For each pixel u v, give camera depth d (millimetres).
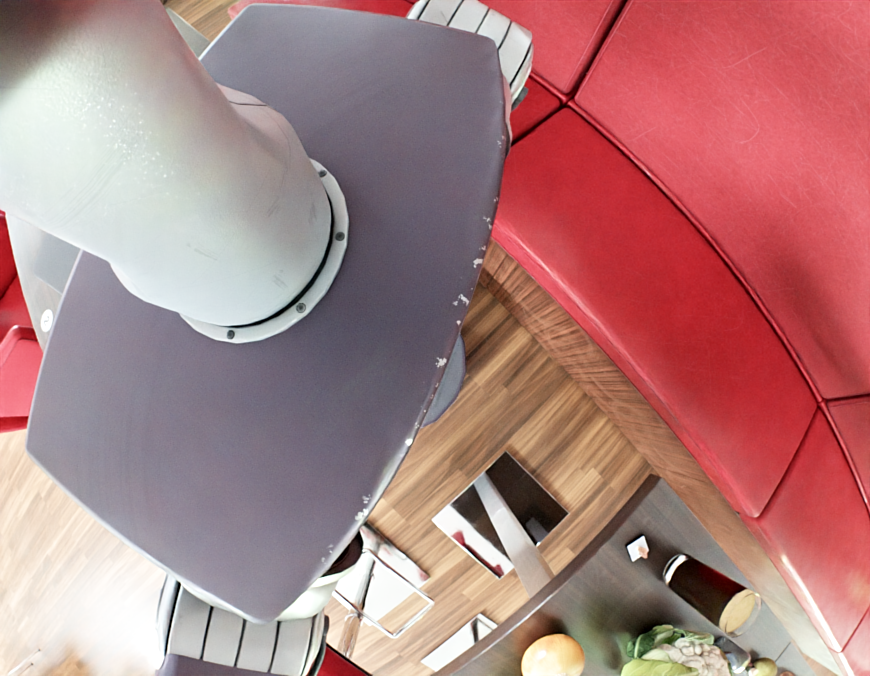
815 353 731
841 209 483
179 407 112
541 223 843
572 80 856
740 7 401
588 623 386
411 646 1263
